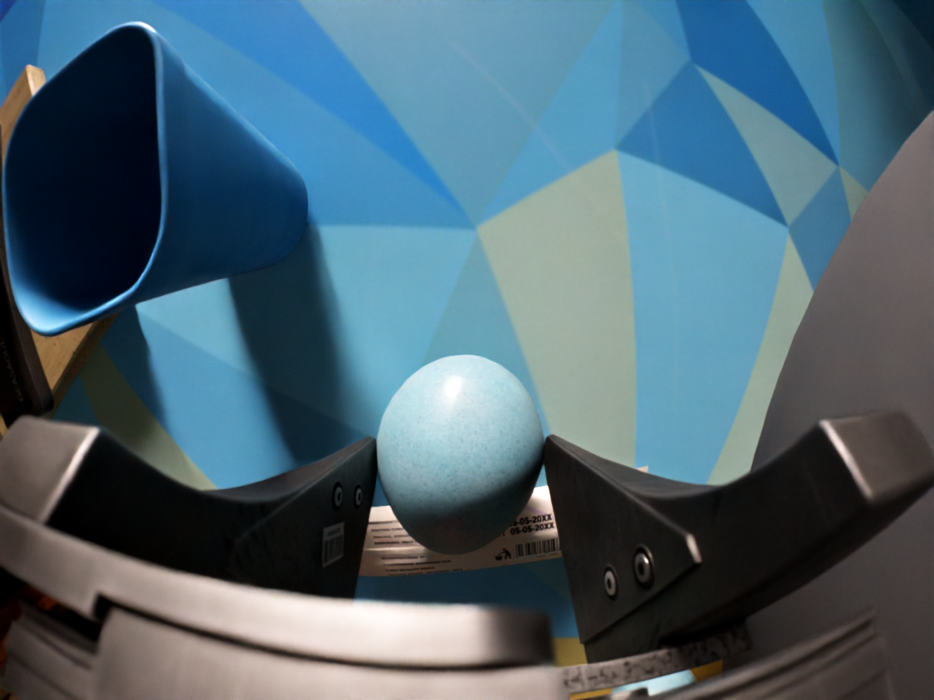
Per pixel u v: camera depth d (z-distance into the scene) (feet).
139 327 0.529
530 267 0.512
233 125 0.269
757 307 0.521
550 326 0.530
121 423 0.571
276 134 0.465
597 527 0.283
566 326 0.530
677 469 0.585
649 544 0.200
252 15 0.413
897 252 0.188
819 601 0.175
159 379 0.550
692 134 0.461
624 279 0.514
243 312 0.525
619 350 0.538
